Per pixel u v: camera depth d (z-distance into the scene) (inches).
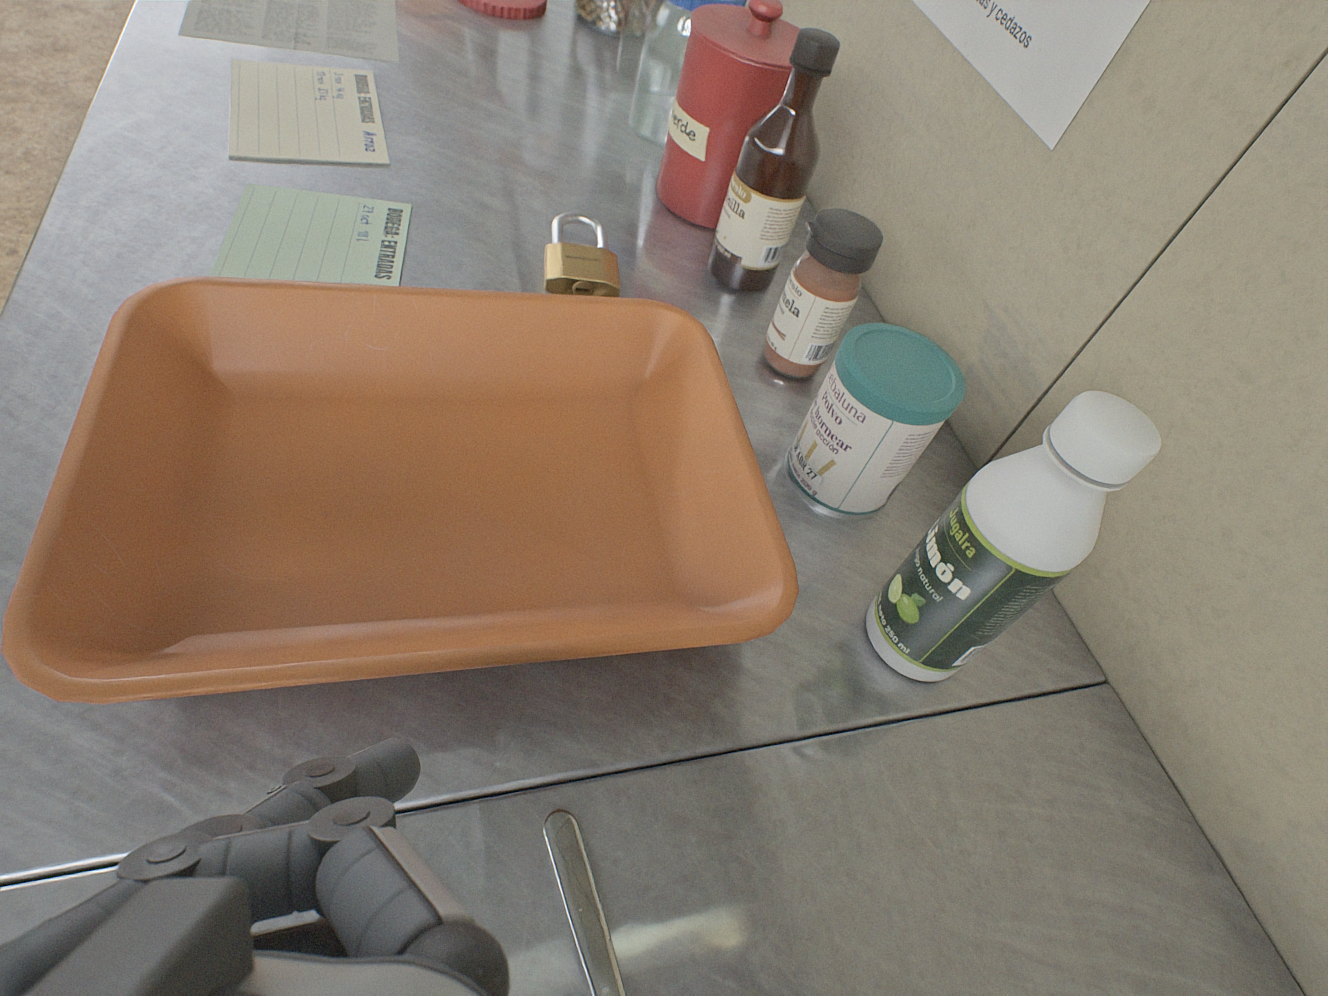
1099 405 10.88
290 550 13.53
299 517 13.99
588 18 31.63
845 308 18.39
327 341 15.89
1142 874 13.42
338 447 15.19
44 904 9.73
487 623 13.34
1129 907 12.99
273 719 11.78
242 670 10.42
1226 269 13.38
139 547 12.24
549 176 23.77
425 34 28.13
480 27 29.62
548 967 10.54
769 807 12.67
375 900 5.33
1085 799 14.11
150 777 10.90
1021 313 17.89
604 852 11.64
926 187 20.86
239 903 4.13
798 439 17.23
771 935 11.44
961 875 12.68
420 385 16.59
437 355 16.63
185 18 24.85
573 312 17.28
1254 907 13.52
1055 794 14.04
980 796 13.67
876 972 11.44
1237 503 13.42
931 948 11.84
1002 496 11.76
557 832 11.54
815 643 14.95
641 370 18.13
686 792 12.51
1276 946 13.20
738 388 19.34
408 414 16.15
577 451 16.58
